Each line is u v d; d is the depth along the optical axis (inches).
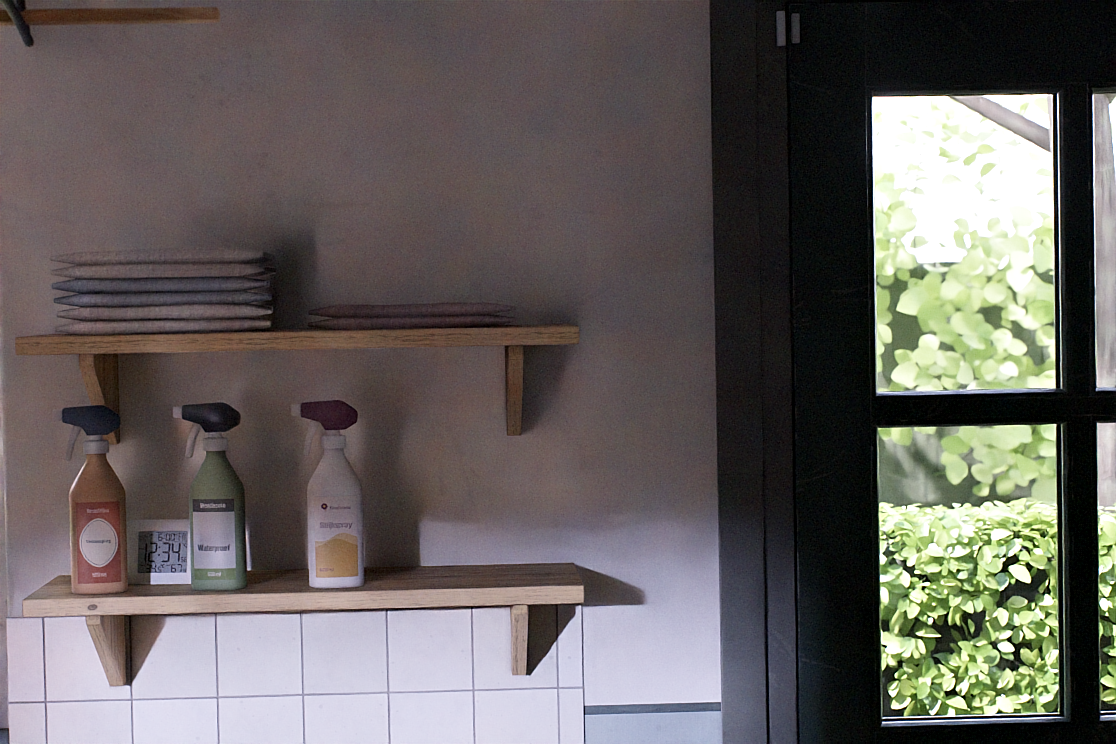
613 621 124.48
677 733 124.86
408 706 123.84
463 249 123.42
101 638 116.55
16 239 122.28
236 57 122.51
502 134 123.31
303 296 123.10
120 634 121.37
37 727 122.94
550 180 123.52
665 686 124.74
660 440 124.27
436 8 122.92
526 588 113.92
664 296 124.02
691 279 124.06
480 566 122.91
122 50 122.21
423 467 123.72
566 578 116.92
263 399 123.19
